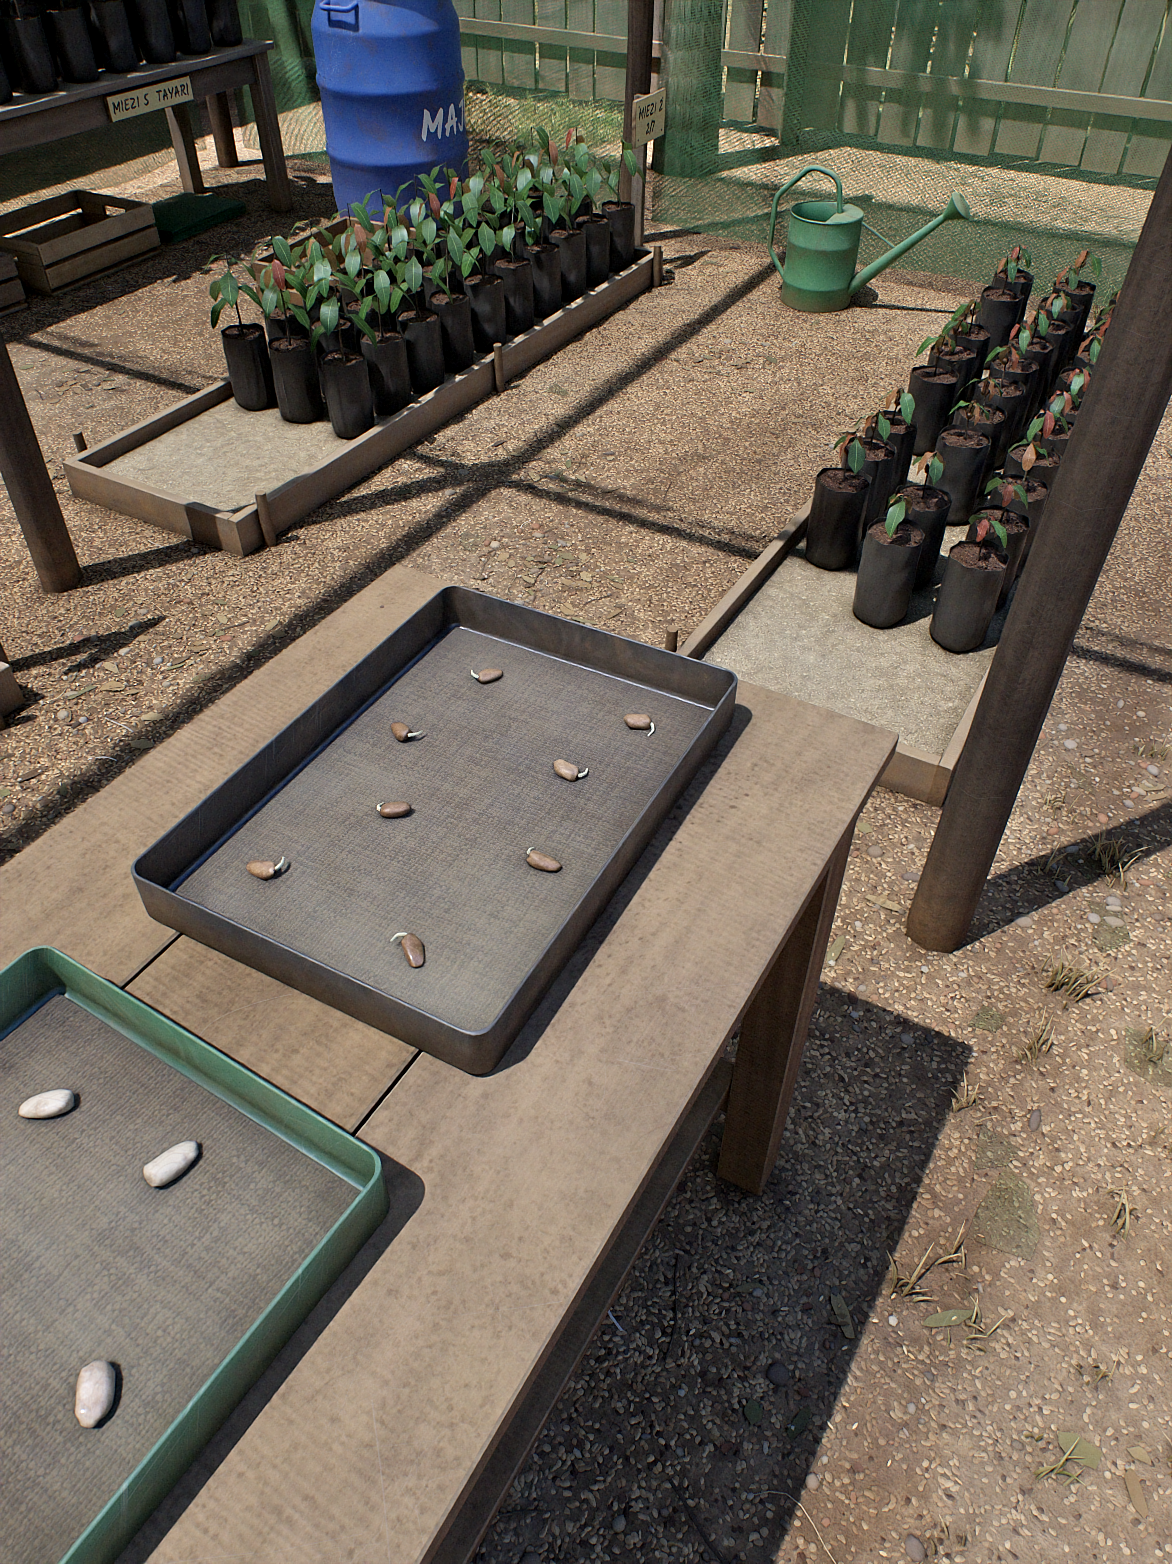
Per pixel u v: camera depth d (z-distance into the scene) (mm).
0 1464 556
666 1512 1169
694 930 817
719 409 3079
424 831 877
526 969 779
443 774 925
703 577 2467
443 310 3009
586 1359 1282
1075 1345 1294
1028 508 2247
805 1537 1156
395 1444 571
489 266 3397
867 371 3263
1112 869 1816
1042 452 2214
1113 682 2197
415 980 772
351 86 3653
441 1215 660
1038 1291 1339
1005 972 1683
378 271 2713
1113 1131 1492
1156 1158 1464
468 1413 582
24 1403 577
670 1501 1179
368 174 3826
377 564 2504
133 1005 713
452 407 3020
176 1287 620
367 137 3746
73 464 2654
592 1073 730
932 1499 1181
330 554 2534
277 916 814
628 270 3615
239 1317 608
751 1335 1301
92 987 739
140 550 2545
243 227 4199
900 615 2225
